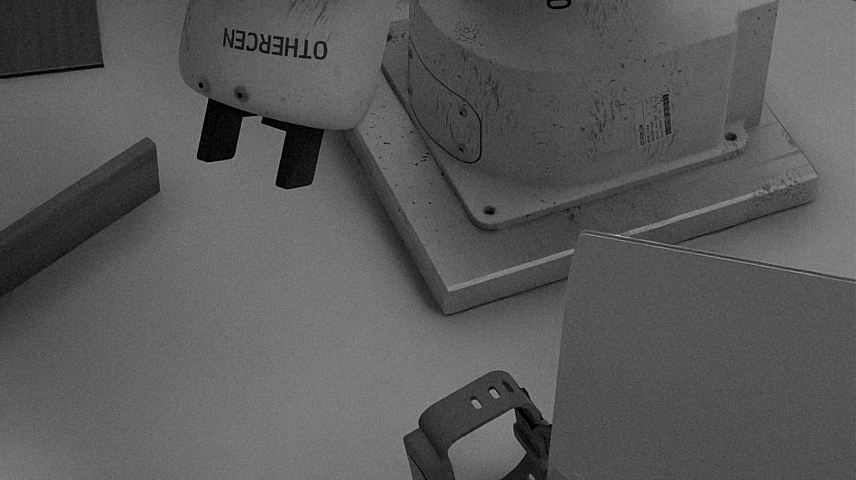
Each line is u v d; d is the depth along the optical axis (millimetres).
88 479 986
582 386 783
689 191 1056
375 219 1077
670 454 790
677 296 749
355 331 1033
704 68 1025
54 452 996
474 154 1055
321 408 1005
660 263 743
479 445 989
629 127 1034
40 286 1059
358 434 995
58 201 1051
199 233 1076
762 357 754
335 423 1000
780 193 1058
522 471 967
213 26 850
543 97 1015
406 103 1094
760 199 1056
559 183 1050
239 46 842
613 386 779
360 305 1043
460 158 1064
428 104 1065
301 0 831
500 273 1029
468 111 1040
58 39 1162
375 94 1106
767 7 1029
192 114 1127
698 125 1049
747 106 1069
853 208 1068
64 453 995
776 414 766
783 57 1135
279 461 988
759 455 779
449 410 909
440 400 913
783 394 760
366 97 846
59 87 1144
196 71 857
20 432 1004
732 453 781
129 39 1164
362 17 834
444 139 1066
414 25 1053
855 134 1099
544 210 1047
